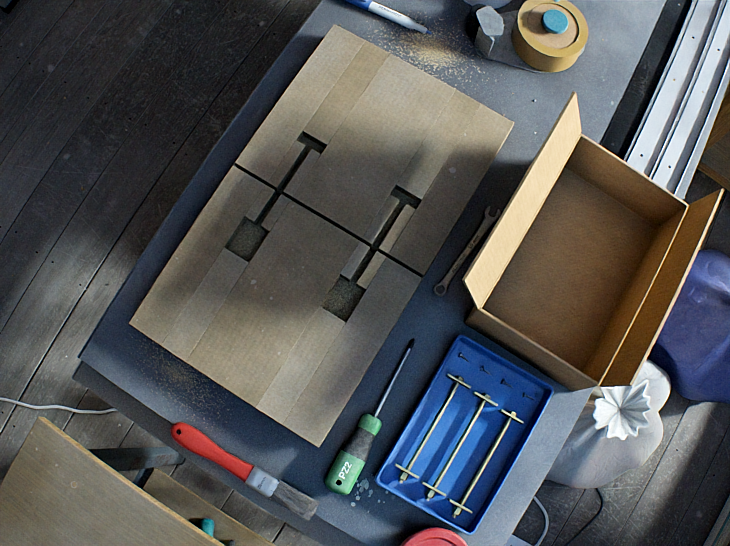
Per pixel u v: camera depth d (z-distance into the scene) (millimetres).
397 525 919
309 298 944
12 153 1870
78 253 1811
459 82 1050
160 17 1958
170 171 1857
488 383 955
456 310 980
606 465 1493
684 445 1712
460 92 1006
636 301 893
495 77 1053
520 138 1032
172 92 1906
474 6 1018
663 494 1686
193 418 947
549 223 1001
